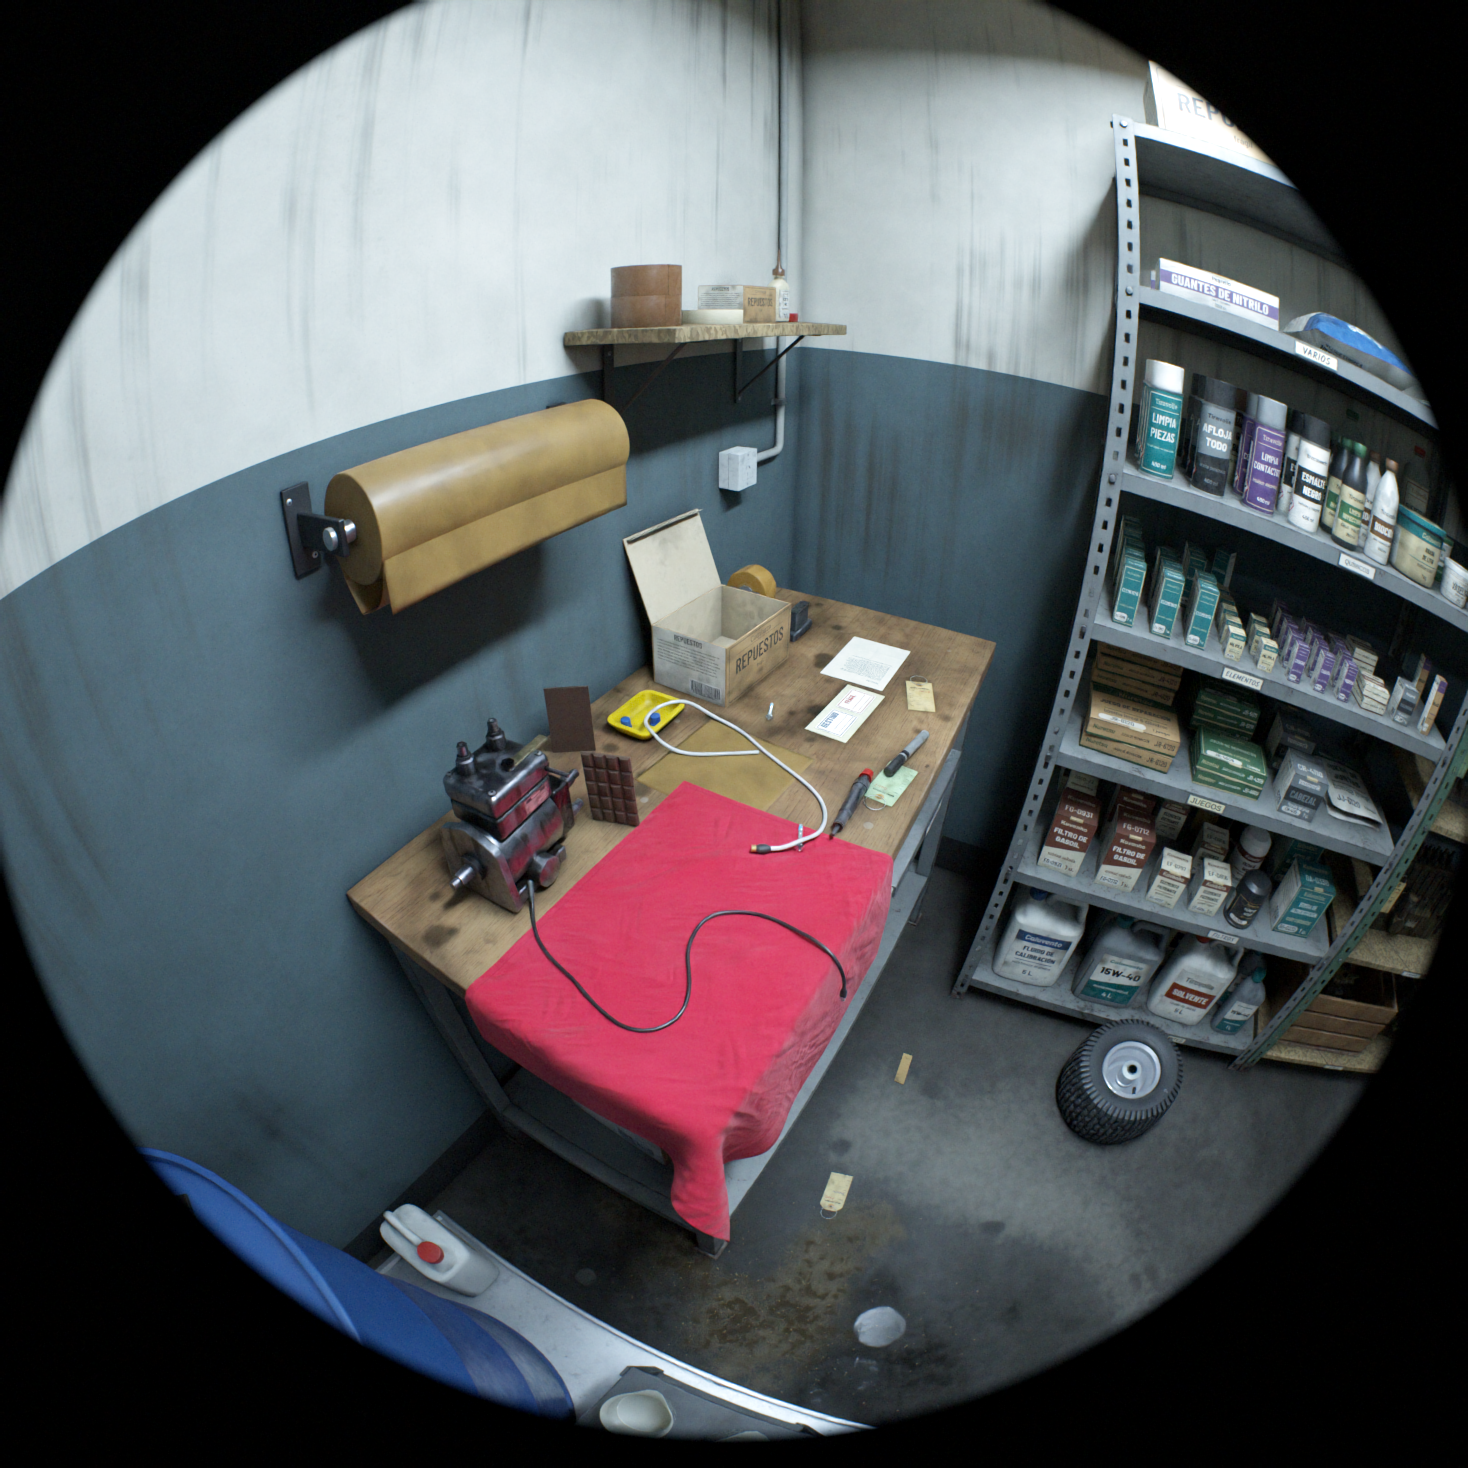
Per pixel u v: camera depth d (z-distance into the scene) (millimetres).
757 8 910
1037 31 813
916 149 1161
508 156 677
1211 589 956
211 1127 586
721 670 1199
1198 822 1417
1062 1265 915
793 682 1307
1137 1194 1028
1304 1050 1138
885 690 1286
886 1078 1450
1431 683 973
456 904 823
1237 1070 1249
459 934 781
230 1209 381
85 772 441
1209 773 1089
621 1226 1104
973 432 1460
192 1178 392
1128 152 648
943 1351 780
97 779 457
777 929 811
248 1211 390
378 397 683
